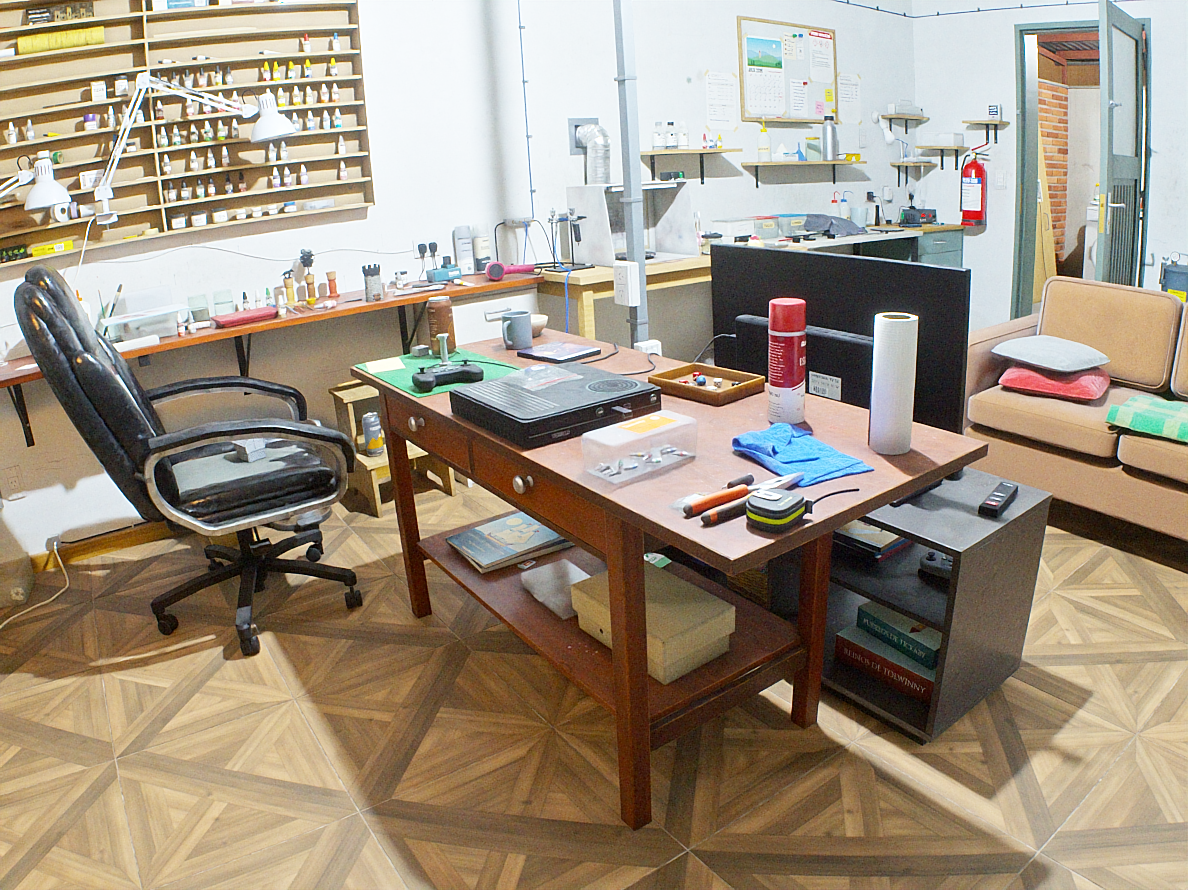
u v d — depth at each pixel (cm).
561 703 189.0
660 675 155.2
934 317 152.9
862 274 164.9
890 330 120.4
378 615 232.1
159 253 267.4
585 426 145.2
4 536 255.7
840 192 460.4
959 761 156.7
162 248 267.6
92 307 258.0
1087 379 240.8
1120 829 129.8
